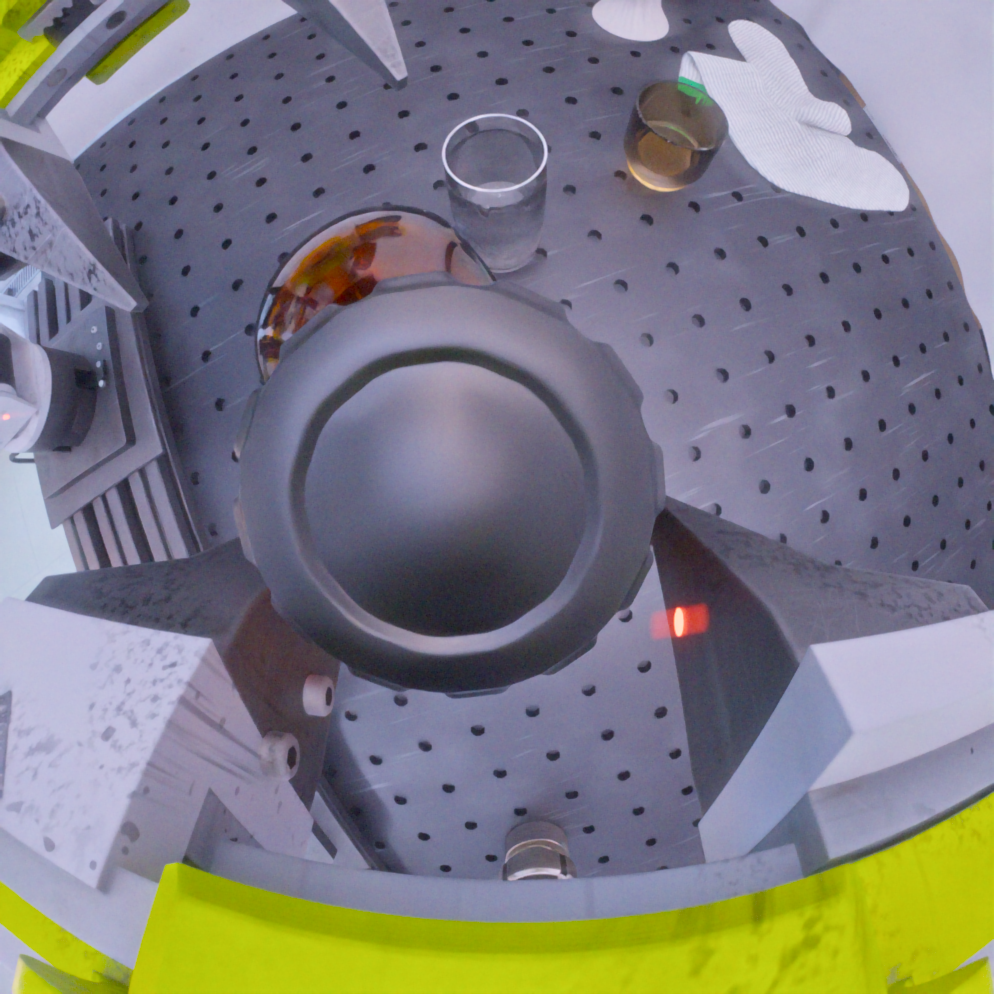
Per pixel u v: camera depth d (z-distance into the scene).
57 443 0.322
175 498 0.384
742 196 0.383
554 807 0.413
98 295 0.075
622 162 0.386
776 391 0.390
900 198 0.367
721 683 0.061
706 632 0.068
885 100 0.330
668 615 0.087
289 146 0.395
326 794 0.406
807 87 0.370
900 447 0.387
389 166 0.394
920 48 0.224
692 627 0.074
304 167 0.396
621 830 0.413
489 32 0.382
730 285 0.388
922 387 0.383
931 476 0.386
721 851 0.051
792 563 0.062
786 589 0.054
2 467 1.279
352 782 0.420
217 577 0.057
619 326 0.393
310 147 0.395
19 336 0.262
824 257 0.382
